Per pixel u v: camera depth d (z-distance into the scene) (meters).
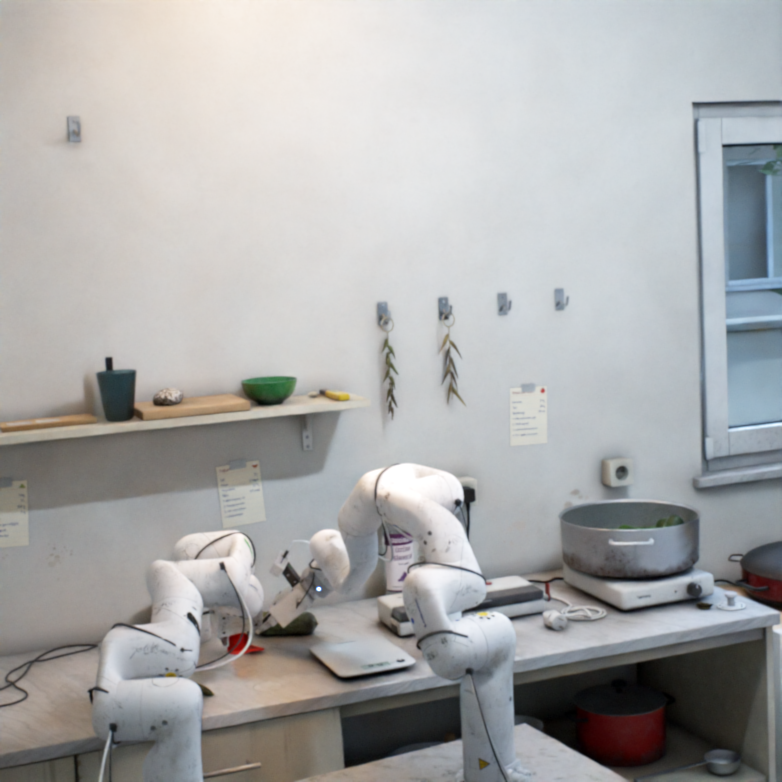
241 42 3.131
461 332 3.397
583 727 3.301
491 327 3.425
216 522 3.215
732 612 3.102
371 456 3.341
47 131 2.995
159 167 3.090
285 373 3.242
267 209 3.189
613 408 3.574
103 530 3.121
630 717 3.236
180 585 2.328
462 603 2.444
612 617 3.112
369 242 3.288
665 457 3.645
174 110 3.090
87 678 2.878
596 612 3.156
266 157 3.177
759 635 3.121
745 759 3.239
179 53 3.082
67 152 3.014
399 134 3.290
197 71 3.101
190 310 3.146
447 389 3.398
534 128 3.417
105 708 2.153
